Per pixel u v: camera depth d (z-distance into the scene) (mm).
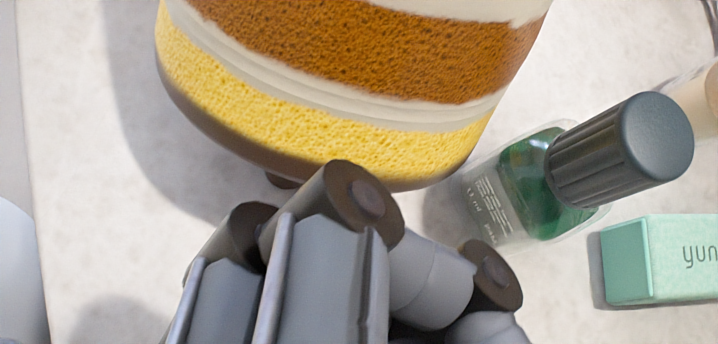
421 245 92
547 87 237
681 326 234
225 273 92
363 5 131
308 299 75
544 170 180
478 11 135
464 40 139
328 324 73
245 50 142
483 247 103
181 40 153
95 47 198
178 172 198
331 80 141
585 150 163
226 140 156
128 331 186
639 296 210
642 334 229
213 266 94
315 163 154
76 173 190
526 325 218
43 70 193
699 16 264
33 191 187
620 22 252
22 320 618
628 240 215
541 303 221
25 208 891
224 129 155
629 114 151
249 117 150
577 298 225
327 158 153
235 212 97
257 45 140
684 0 264
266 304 75
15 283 621
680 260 209
